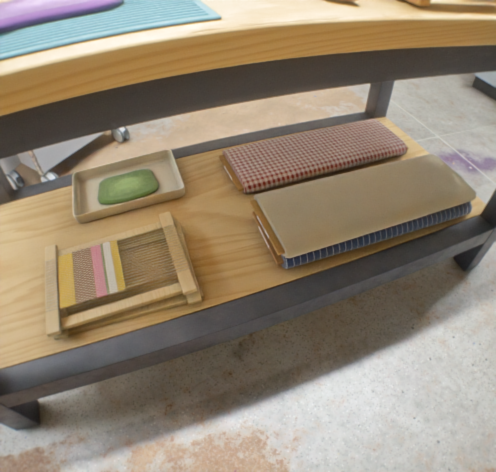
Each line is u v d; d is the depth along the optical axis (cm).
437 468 66.7
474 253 96.5
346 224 76.1
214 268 79.3
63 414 74.7
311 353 86.2
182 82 31.8
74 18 30.8
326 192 83.0
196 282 72.4
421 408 75.8
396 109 171.2
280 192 83.1
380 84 115.1
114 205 88.3
